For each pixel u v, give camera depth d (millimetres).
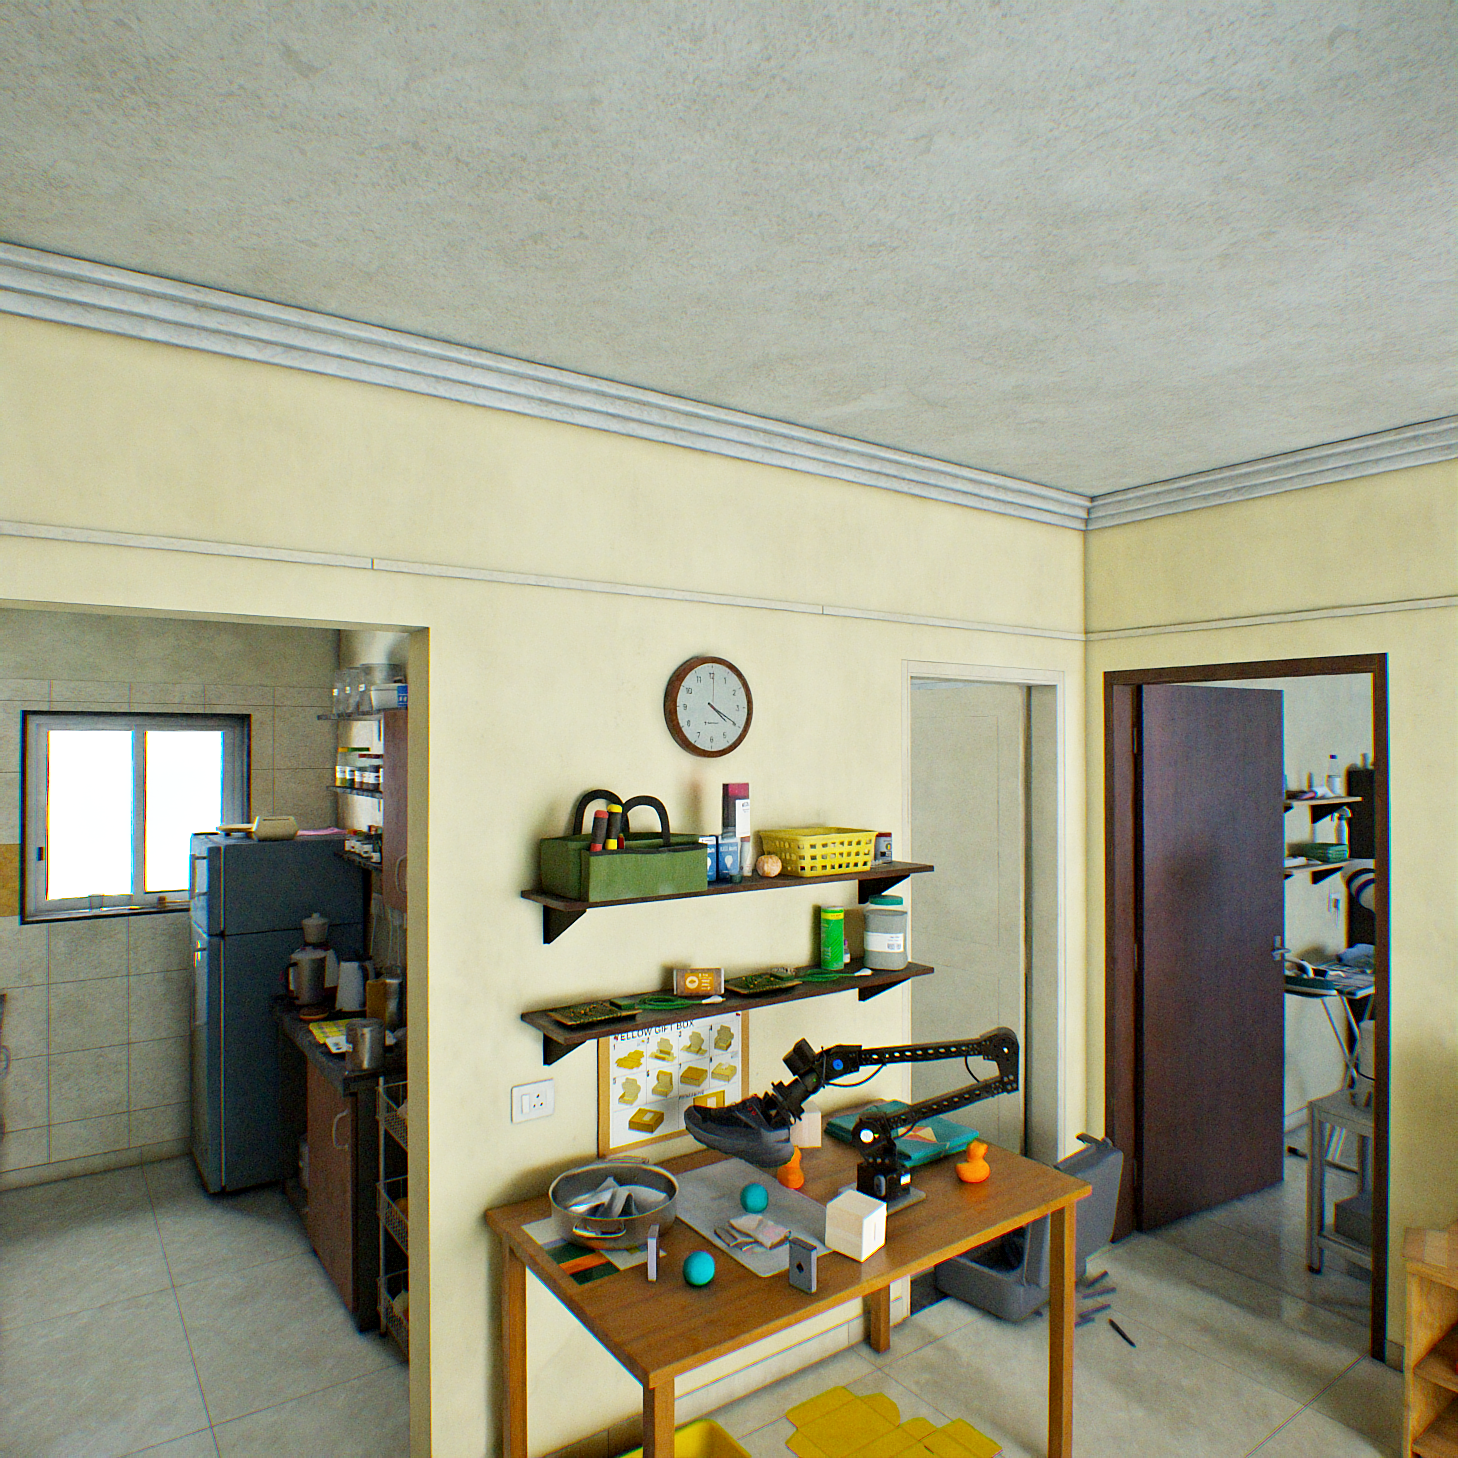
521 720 2408
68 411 1871
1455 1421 2475
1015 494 3421
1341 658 2990
